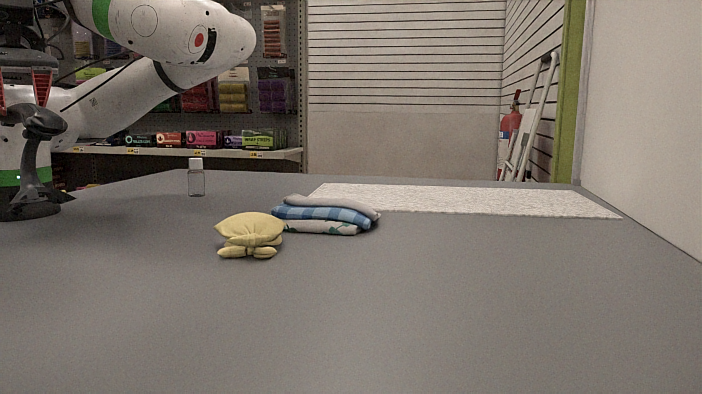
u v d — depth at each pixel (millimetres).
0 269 692
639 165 1032
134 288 626
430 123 4957
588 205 1177
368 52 4961
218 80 2548
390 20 4873
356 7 4914
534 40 2853
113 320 533
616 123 1195
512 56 3951
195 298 596
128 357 455
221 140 2506
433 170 5025
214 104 2655
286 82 2482
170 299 592
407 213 1087
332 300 595
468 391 407
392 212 1095
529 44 3045
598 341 497
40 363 443
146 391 402
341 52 5011
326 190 1346
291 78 2566
